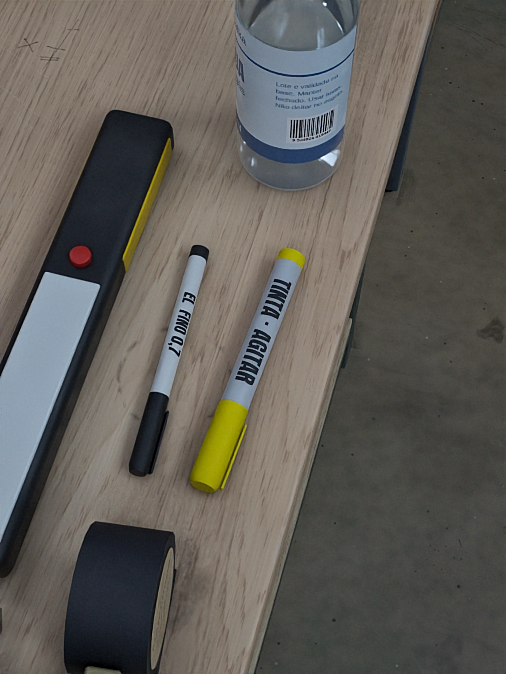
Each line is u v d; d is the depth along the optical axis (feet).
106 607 1.511
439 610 4.491
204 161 2.154
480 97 5.786
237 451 1.862
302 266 2.005
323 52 1.782
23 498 1.736
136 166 2.042
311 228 2.079
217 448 1.808
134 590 1.517
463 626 4.461
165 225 2.081
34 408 1.800
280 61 1.796
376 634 4.444
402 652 4.410
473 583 4.545
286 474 1.842
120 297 2.005
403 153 5.172
